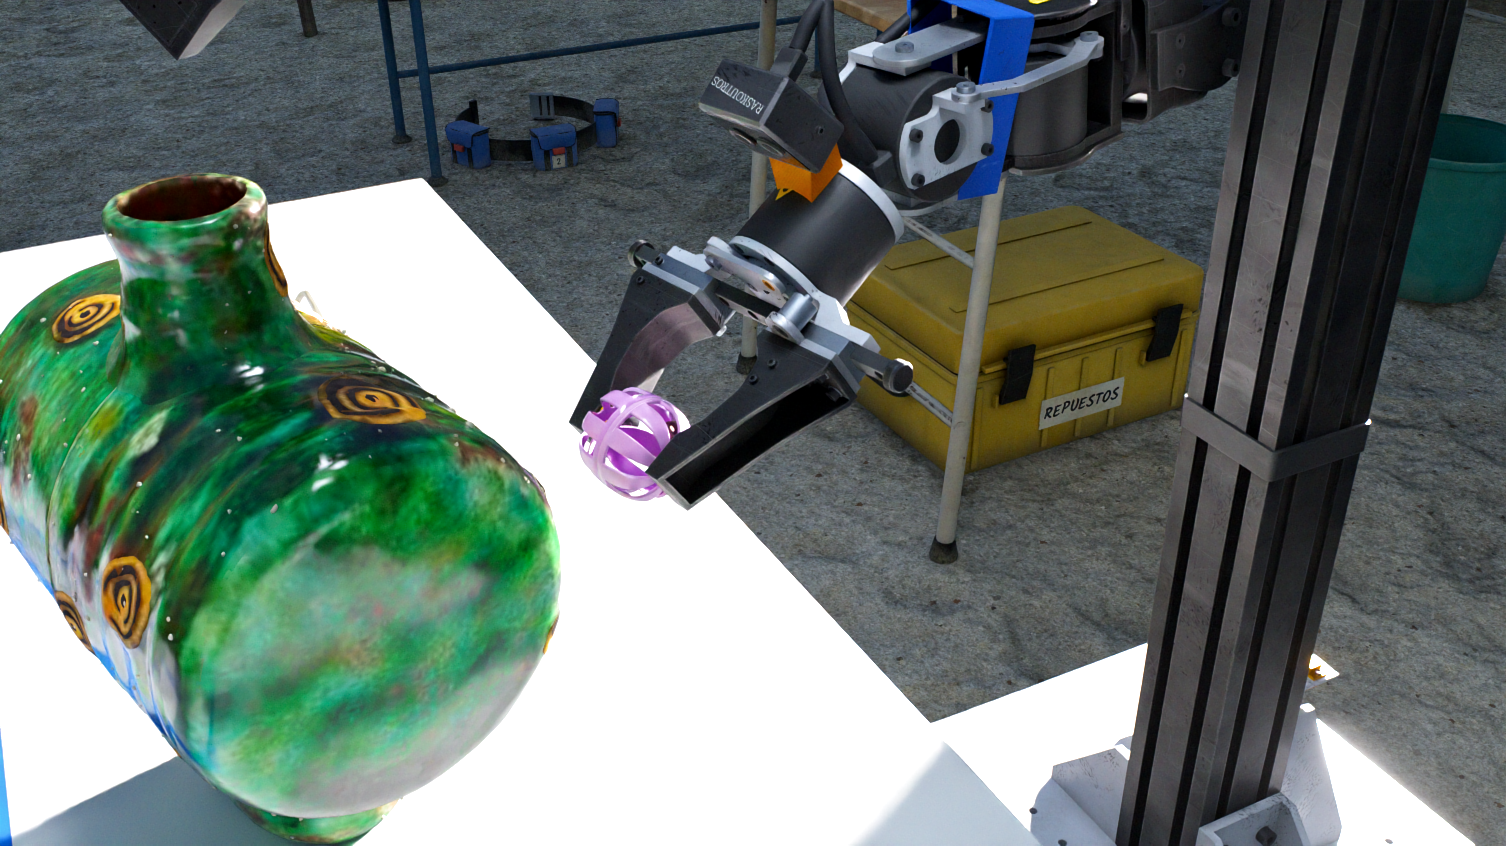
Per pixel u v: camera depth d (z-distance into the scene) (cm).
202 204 46.9
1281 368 65.9
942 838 53.5
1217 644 76.0
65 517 44.7
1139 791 84.5
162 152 342.0
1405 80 60.2
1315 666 79.3
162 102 375.7
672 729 58.7
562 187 319.4
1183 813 82.1
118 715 59.8
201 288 44.0
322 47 419.5
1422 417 227.9
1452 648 178.6
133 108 371.5
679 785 56.0
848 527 202.9
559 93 378.9
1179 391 228.8
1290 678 77.5
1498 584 189.9
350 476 40.7
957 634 182.0
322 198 110.5
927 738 58.1
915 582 191.6
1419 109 62.2
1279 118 62.5
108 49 419.9
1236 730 78.2
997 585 190.8
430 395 47.4
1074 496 209.2
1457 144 270.8
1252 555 70.6
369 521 41.3
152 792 55.9
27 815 54.9
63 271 99.1
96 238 104.1
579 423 61.9
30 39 430.2
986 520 204.1
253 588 39.6
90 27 441.5
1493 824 153.3
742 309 62.9
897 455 219.1
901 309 213.9
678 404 234.0
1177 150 336.1
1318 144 60.9
